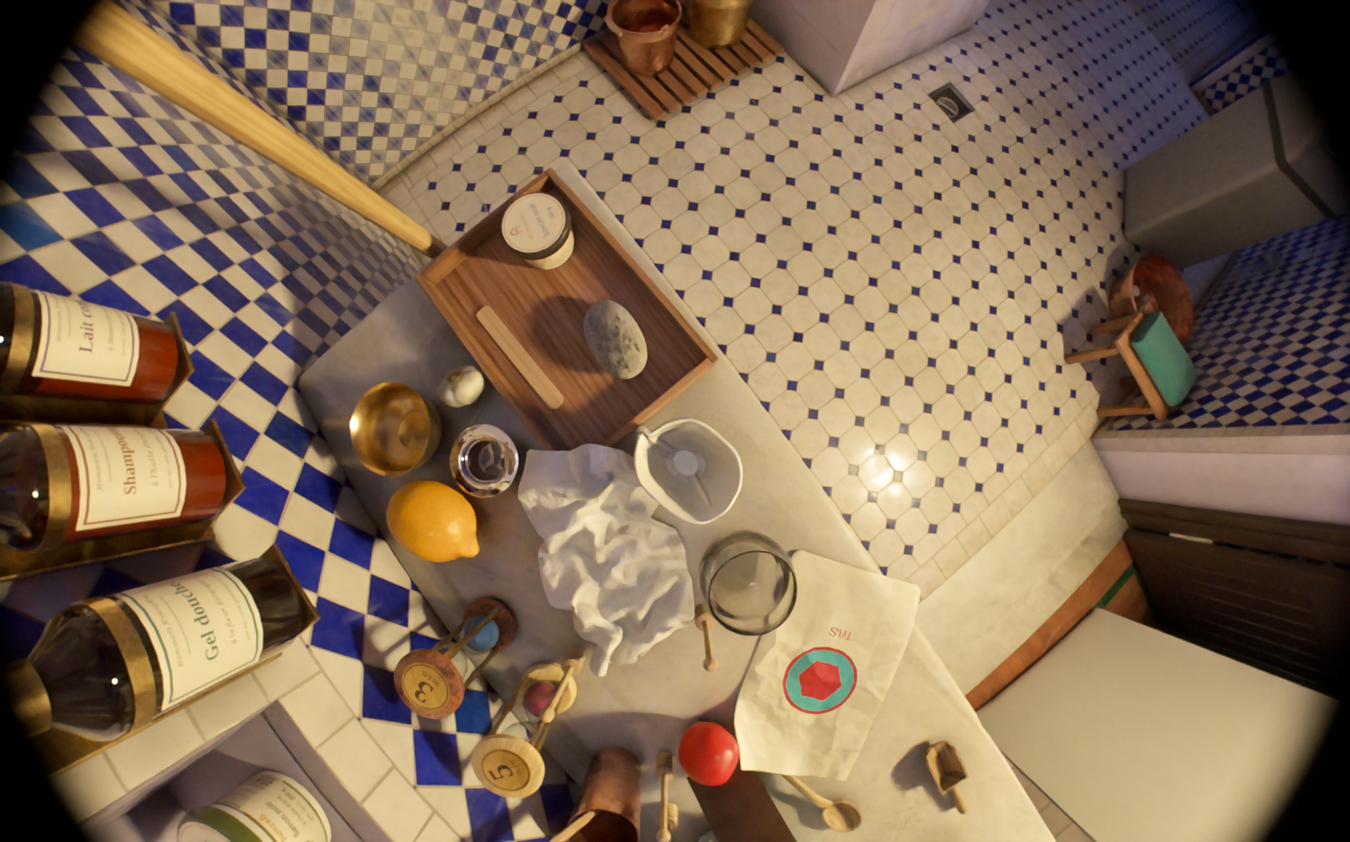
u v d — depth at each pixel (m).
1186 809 0.531
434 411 0.392
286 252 0.552
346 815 0.215
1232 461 0.765
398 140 1.147
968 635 1.203
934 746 0.402
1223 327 1.032
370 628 0.331
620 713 0.414
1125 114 1.279
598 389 0.420
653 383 0.420
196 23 0.518
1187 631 1.069
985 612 1.205
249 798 0.184
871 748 0.413
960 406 1.230
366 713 0.272
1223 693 0.658
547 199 0.376
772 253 1.246
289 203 0.638
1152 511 1.079
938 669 0.416
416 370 0.427
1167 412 0.990
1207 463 0.841
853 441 1.225
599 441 0.418
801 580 0.416
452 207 1.251
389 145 1.141
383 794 0.236
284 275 0.516
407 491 0.363
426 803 0.259
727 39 1.185
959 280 1.245
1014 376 1.234
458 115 1.216
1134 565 1.210
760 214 1.251
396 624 0.363
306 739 0.218
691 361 0.421
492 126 1.262
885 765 0.412
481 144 1.260
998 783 0.410
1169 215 1.045
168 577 0.197
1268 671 0.779
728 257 1.245
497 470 0.424
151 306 0.277
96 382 0.170
